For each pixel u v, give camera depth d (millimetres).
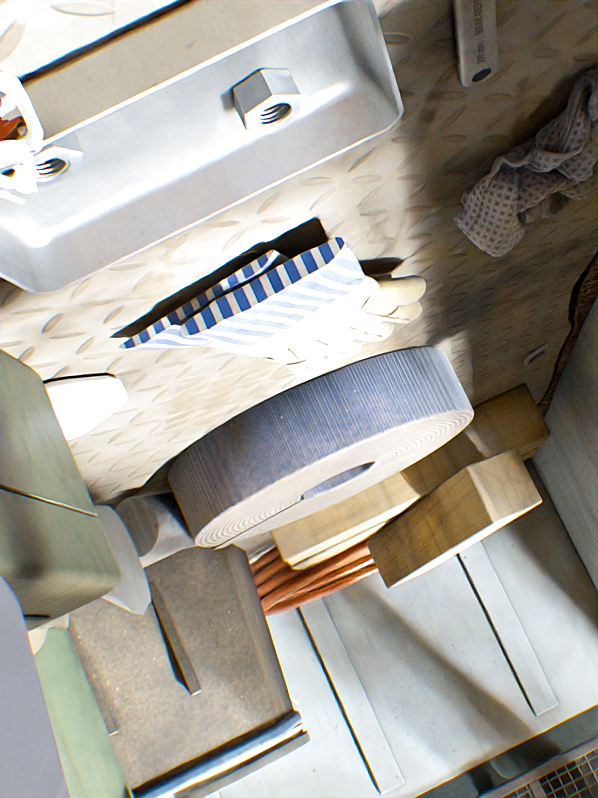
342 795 2530
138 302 681
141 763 1584
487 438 1640
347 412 1043
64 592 604
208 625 1624
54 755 75
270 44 473
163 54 415
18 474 564
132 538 1119
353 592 2630
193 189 536
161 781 1583
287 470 1029
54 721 1289
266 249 697
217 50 412
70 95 415
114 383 768
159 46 416
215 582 1636
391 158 655
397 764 2542
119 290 651
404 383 1082
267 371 957
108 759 1340
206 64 412
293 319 748
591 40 630
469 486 1518
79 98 414
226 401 988
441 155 686
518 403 1655
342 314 781
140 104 469
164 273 656
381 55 468
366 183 673
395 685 2581
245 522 1157
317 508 1310
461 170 726
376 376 1068
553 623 2605
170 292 690
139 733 1591
